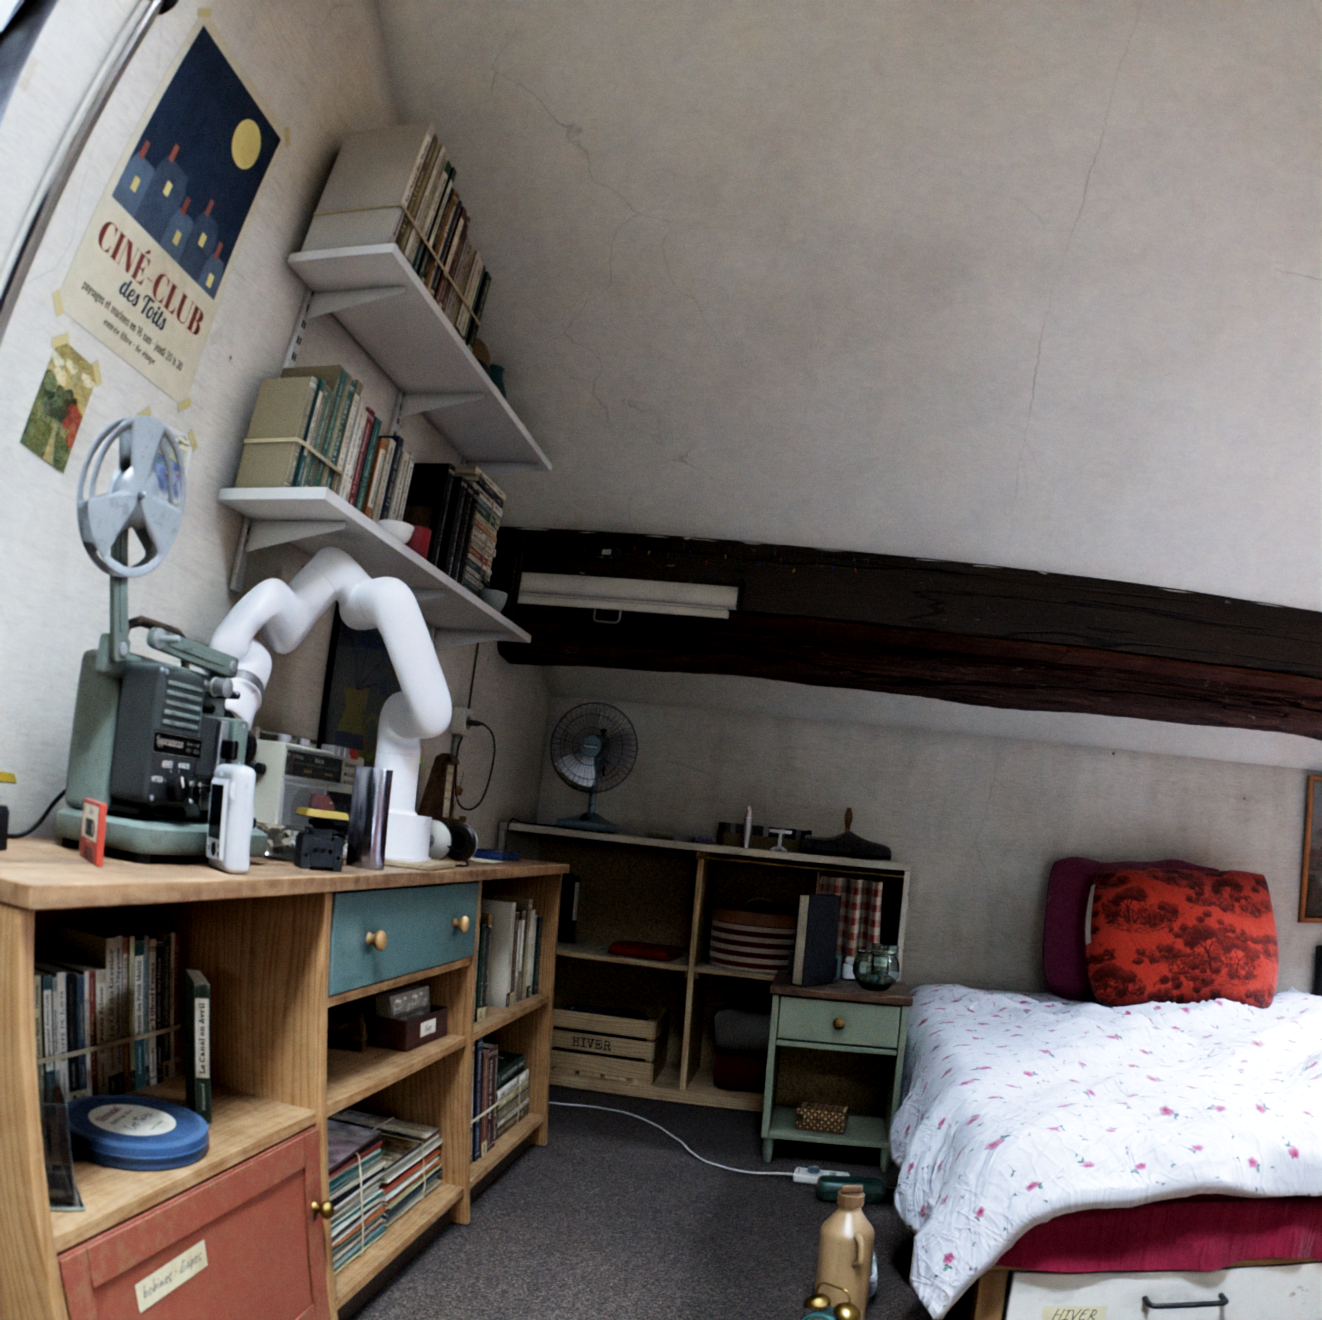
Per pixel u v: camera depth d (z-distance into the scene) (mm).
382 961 1427
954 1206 1557
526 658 2955
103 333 989
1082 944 3314
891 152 1752
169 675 967
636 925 3478
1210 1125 1699
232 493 1360
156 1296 774
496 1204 1969
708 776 3541
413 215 1481
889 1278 1866
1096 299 2025
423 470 1927
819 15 1491
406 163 1424
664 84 1621
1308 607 2843
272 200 1306
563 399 2357
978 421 2368
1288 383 2153
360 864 1421
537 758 3446
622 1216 2035
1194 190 1753
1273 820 3609
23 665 960
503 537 2416
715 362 2251
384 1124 1767
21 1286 593
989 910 3545
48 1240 611
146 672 954
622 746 3231
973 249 1944
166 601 1279
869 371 2257
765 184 1829
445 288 1689
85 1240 678
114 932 1081
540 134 1708
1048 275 1984
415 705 1571
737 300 2093
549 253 1975
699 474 2578
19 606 937
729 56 1570
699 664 2935
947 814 3564
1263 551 2661
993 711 3454
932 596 2806
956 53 1548
